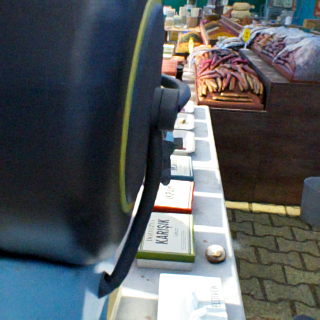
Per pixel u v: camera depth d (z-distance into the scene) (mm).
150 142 140
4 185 88
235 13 6607
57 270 116
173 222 1042
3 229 99
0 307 117
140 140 116
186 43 6153
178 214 1083
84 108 82
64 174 85
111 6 84
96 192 91
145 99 113
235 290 885
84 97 81
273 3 15924
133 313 805
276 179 2707
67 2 82
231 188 2760
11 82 81
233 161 2676
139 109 106
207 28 6765
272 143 2605
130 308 817
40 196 89
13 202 91
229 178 2730
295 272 2085
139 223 156
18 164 86
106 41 82
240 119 2554
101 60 82
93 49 81
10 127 83
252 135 2592
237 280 920
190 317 708
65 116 81
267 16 13025
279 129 2563
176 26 8344
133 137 105
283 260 2175
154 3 118
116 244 125
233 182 2740
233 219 2562
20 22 81
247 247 2270
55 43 80
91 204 92
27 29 81
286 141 2592
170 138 711
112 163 93
